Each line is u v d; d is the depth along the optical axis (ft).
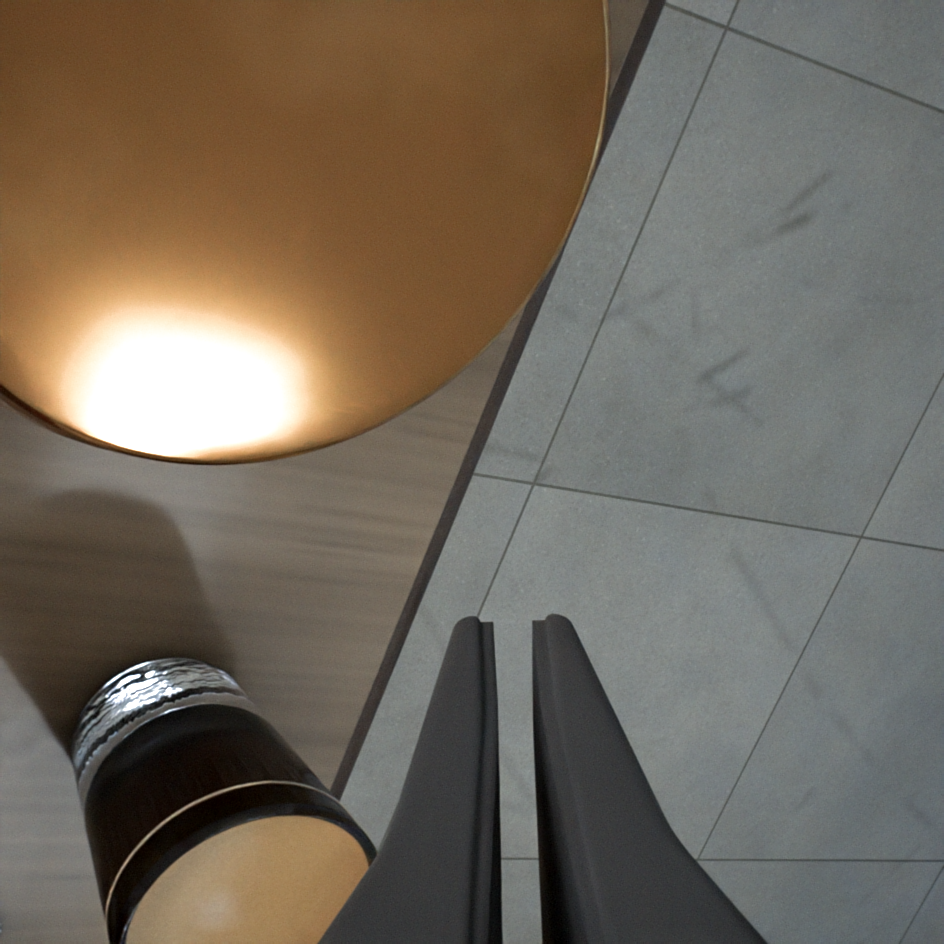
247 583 1.080
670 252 4.282
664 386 4.498
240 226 0.772
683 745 5.280
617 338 4.342
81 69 0.703
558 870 0.359
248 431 0.829
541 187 0.836
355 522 1.095
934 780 6.019
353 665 1.156
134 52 0.709
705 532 4.849
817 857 5.924
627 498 4.641
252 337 0.803
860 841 5.997
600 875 0.323
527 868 5.231
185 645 1.082
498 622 4.651
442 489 1.115
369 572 1.121
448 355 0.861
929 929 6.514
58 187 0.723
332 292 0.811
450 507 1.129
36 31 0.687
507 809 5.052
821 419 4.835
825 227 4.479
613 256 4.206
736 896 5.817
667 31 3.951
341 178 0.783
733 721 5.335
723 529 4.877
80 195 0.730
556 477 4.484
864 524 5.150
